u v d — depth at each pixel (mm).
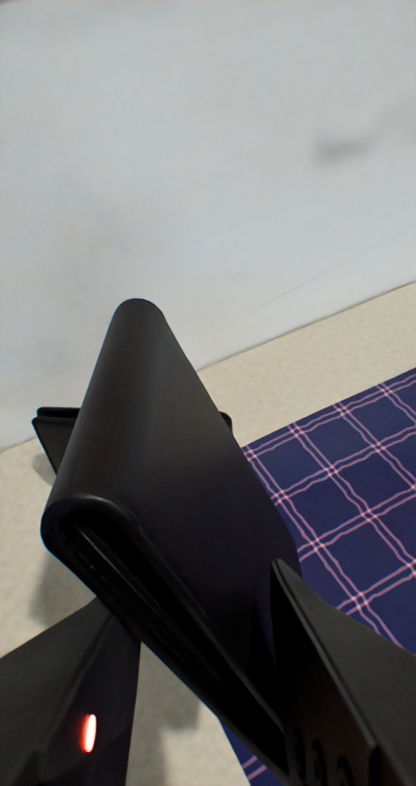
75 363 401
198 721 276
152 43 295
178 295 406
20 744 63
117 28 284
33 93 284
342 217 434
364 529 342
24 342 371
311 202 411
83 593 329
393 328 474
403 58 372
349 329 478
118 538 108
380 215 452
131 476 96
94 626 95
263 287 440
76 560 93
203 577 106
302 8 321
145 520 93
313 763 87
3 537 361
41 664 82
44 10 265
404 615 303
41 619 320
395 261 495
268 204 394
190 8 294
